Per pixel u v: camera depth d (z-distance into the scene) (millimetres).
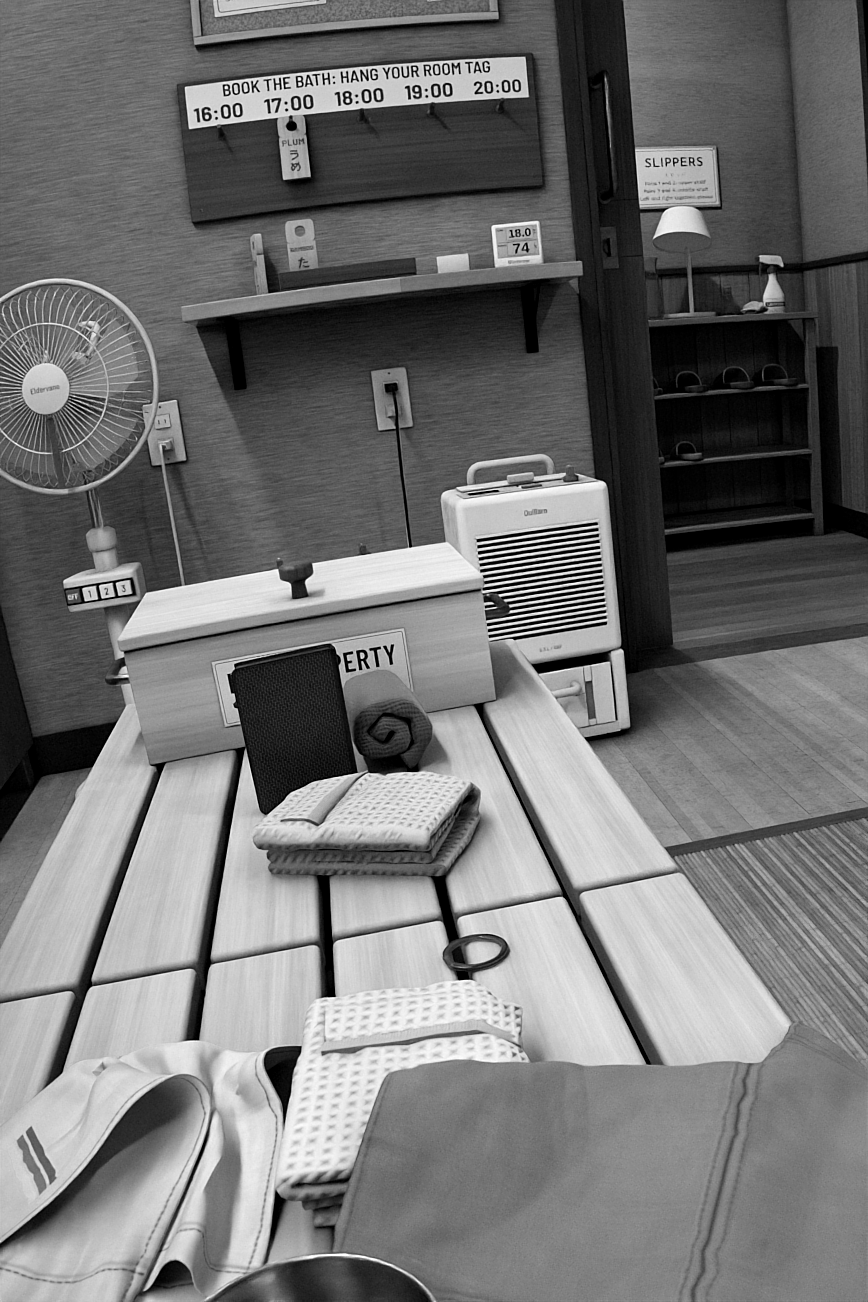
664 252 3650
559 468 2264
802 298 3837
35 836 1854
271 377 2031
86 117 1745
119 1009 502
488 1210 347
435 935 553
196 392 1997
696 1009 477
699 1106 385
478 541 1864
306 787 672
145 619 837
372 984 513
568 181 2055
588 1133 376
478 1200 348
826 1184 364
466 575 865
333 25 1804
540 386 2192
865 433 3616
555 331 2160
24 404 1624
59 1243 349
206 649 812
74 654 2099
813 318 3586
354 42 1839
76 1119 406
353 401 2095
